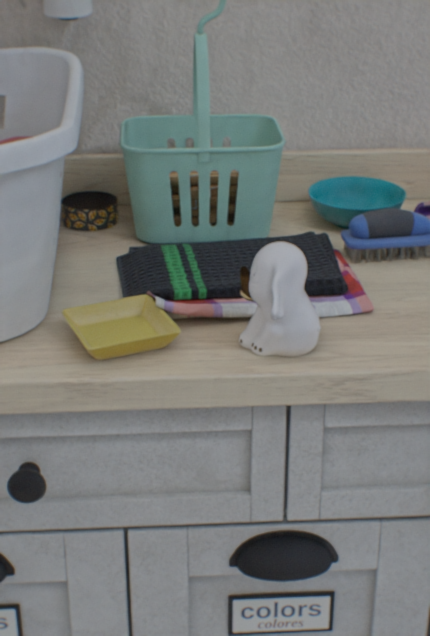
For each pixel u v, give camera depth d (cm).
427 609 107.1
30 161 87.0
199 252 111.4
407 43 125.4
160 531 101.0
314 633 108.6
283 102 127.6
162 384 92.2
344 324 100.9
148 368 93.3
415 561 104.3
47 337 98.6
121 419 95.4
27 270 94.8
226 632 107.9
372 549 103.4
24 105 119.0
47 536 100.4
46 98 117.6
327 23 123.8
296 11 123.0
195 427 96.2
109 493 99.7
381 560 104.0
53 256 105.4
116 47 123.6
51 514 99.4
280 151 114.1
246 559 101.4
